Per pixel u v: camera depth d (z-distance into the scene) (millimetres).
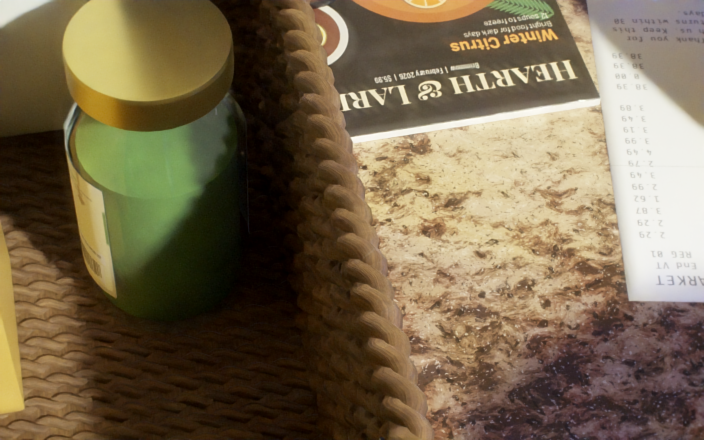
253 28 566
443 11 680
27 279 580
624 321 581
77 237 594
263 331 567
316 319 514
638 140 640
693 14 689
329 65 657
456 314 582
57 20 542
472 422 551
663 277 595
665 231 609
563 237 606
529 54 664
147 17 494
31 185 607
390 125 636
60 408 544
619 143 639
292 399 550
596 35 679
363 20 675
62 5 533
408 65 658
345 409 483
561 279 593
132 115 475
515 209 615
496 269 596
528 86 652
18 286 574
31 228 596
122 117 477
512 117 645
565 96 649
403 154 633
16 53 559
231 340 565
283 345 562
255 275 584
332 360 482
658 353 572
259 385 551
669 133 643
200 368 557
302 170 509
